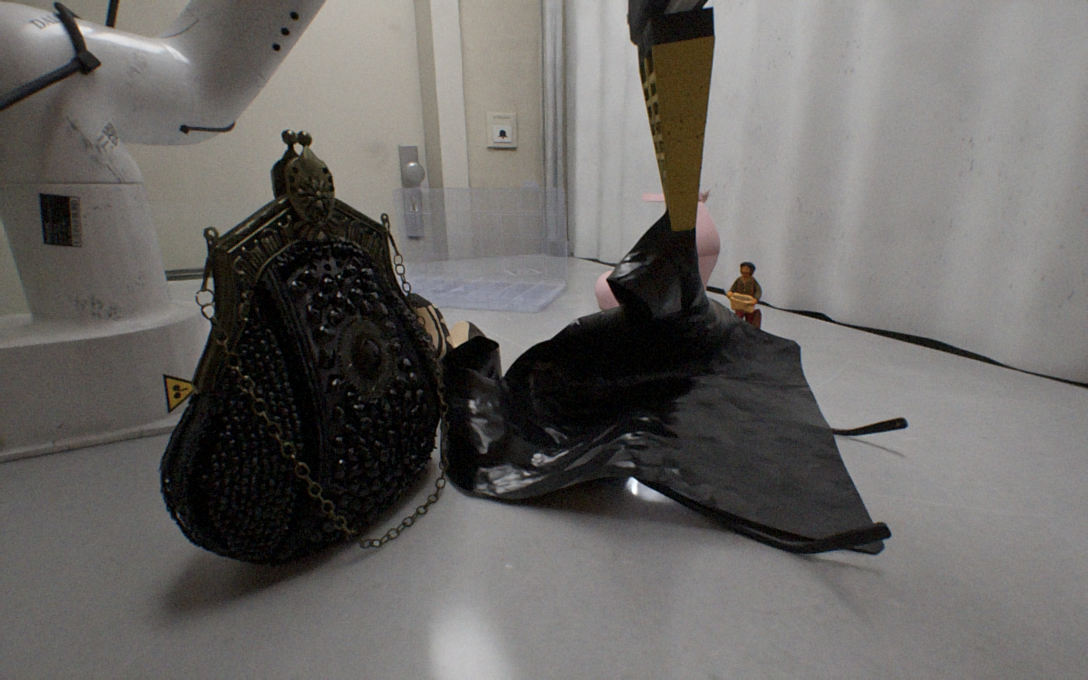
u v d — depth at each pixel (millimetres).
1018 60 469
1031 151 466
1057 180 443
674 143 269
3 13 309
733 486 278
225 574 237
